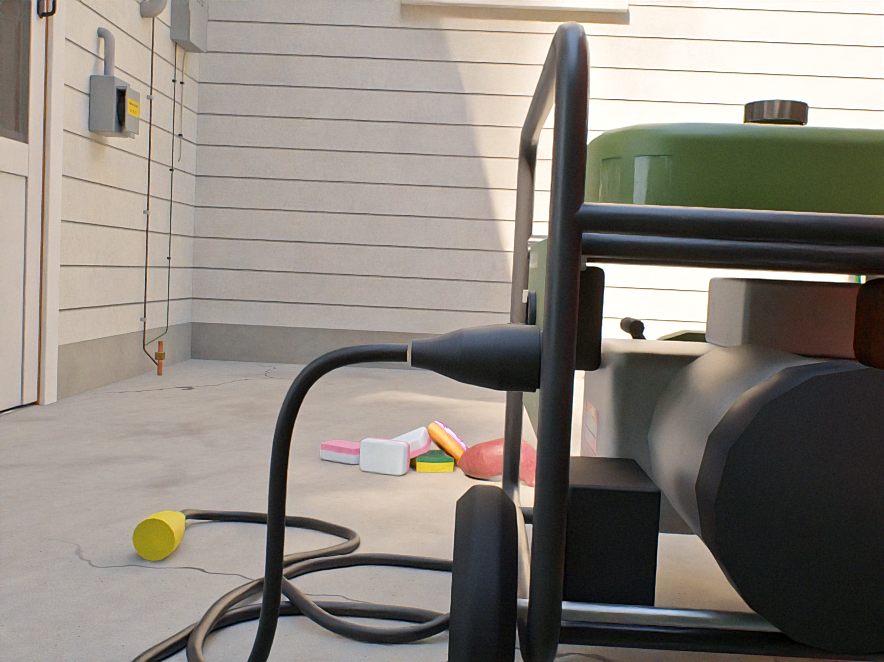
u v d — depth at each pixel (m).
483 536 0.757
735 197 0.819
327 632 1.019
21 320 2.330
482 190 3.654
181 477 1.707
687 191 0.824
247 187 3.681
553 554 0.718
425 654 0.973
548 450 0.714
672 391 1.024
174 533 1.231
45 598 1.080
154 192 3.227
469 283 3.676
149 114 3.142
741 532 0.749
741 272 3.642
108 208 2.830
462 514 0.788
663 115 3.618
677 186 0.826
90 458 1.830
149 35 3.106
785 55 3.592
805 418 0.742
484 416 2.594
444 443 1.869
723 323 1.177
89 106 2.654
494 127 3.640
